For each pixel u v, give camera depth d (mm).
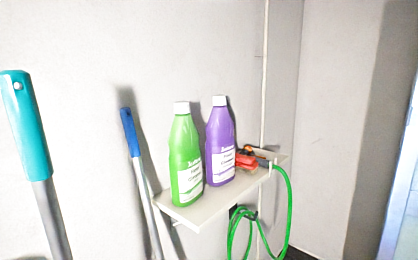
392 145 1060
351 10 1043
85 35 427
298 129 1344
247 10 803
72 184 454
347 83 1122
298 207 1466
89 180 478
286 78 1151
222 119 603
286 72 1139
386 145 1076
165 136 615
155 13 530
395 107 1020
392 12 952
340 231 1320
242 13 784
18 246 402
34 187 254
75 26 412
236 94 837
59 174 433
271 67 1009
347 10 1053
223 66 753
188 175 538
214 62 716
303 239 1497
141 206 593
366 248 1246
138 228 597
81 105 442
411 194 707
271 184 1230
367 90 1074
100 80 461
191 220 510
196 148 556
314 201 1383
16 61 359
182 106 510
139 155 512
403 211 731
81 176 465
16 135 232
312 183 1365
